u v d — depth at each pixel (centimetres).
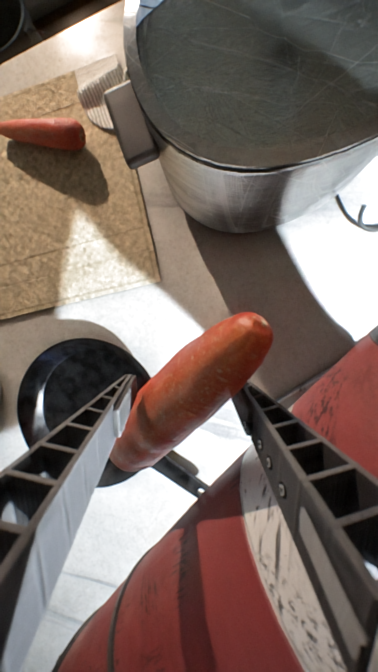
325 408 8.0
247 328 6.7
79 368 41.5
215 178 22.6
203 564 9.1
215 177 22.4
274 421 8.0
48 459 5.9
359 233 36.2
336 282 36.9
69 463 5.3
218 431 40.2
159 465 38.2
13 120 37.5
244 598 7.3
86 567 44.4
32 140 37.8
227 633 7.4
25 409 40.8
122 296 40.6
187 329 39.7
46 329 42.3
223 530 9.0
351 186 35.9
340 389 8.0
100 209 39.6
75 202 40.0
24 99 39.9
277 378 38.7
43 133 36.2
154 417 10.2
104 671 11.3
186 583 9.4
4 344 43.4
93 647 12.8
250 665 6.8
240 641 7.1
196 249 38.8
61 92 39.1
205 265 38.8
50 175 40.2
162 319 40.1
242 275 38.3
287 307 37.9
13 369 43.5
